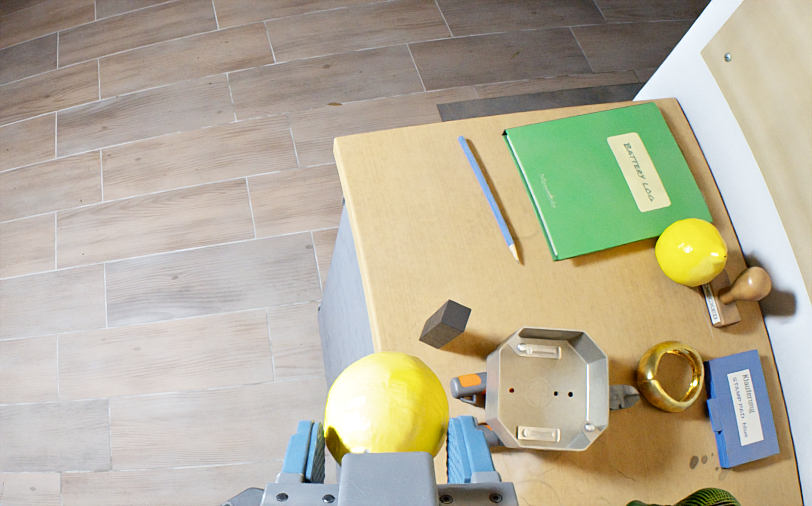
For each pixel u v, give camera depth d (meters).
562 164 0.433
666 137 0.396
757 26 0.271
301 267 1.360
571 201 0.421
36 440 1.451
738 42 0.298
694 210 0.369
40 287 1.591
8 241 1.678
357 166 0.519
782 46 0.250
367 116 1.419
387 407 0.218
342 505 0.147
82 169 1.671
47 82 1.837
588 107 0.448
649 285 0.383
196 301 1.425
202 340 1.389
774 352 0.314
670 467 0.332
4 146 1.807
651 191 0.391
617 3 1.232
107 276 1.531
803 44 0.229
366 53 1.477
